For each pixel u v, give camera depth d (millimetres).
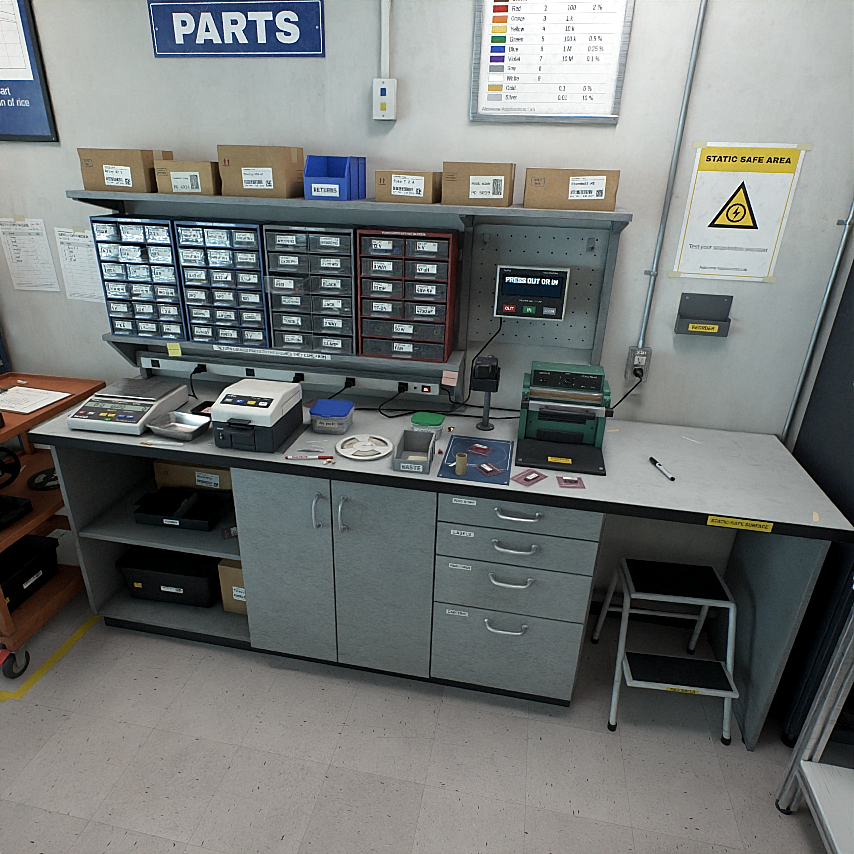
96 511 2222
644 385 2092
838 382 1794
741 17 1636
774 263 1859
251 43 1897
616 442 1970
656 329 2009
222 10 1876
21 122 2147
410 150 1936
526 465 1786
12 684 2096
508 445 1921
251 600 2064
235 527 2176
